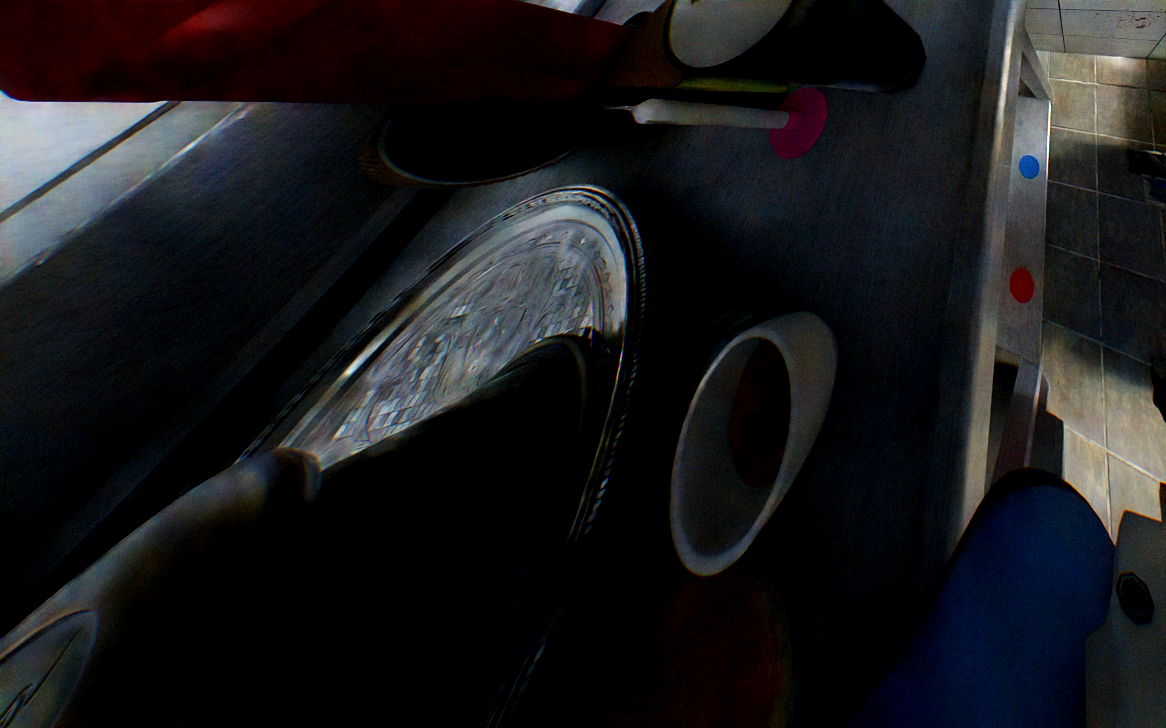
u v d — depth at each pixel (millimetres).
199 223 323
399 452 168
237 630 130
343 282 318
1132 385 728
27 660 138
